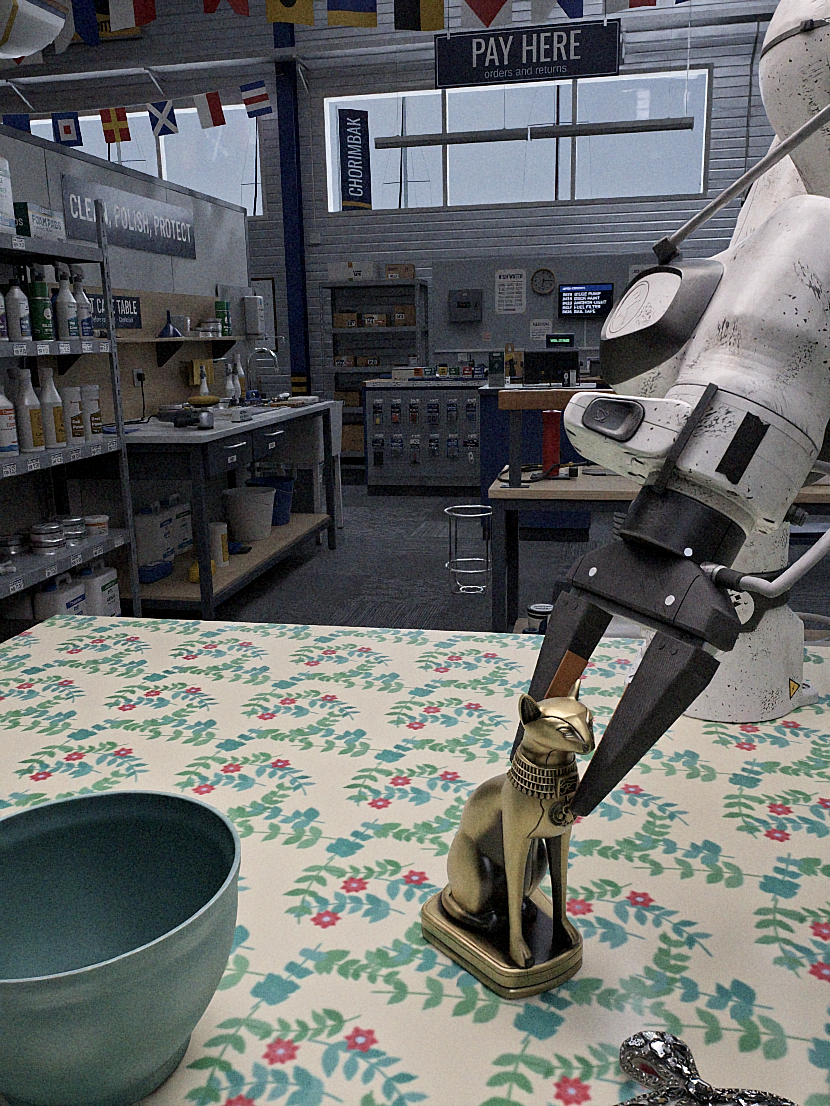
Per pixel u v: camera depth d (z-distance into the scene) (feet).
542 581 15.681
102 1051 1.299
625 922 1.869
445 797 2.391
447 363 30.285
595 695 3.039
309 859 2.120
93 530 11.841
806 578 15.505
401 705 2.992
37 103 31.079
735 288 1.625
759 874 2.023
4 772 2.584
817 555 1.461
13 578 9.848
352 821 2.282
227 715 2.943
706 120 27.147
